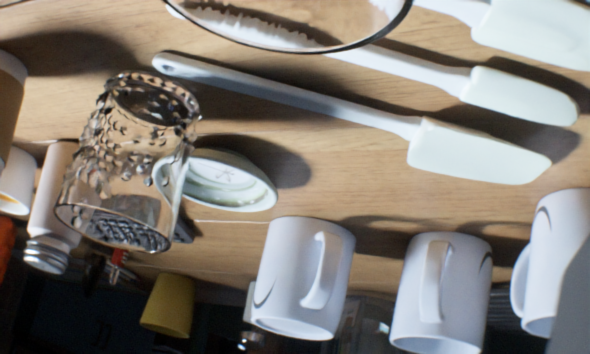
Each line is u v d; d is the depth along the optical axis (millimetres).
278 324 643
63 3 413
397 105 433
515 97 372
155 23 412
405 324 573
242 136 520
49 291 2787
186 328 916
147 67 460
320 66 414
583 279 68
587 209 459
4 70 474
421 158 451
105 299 3077
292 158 535
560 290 72
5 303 2546
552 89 365
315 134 492
